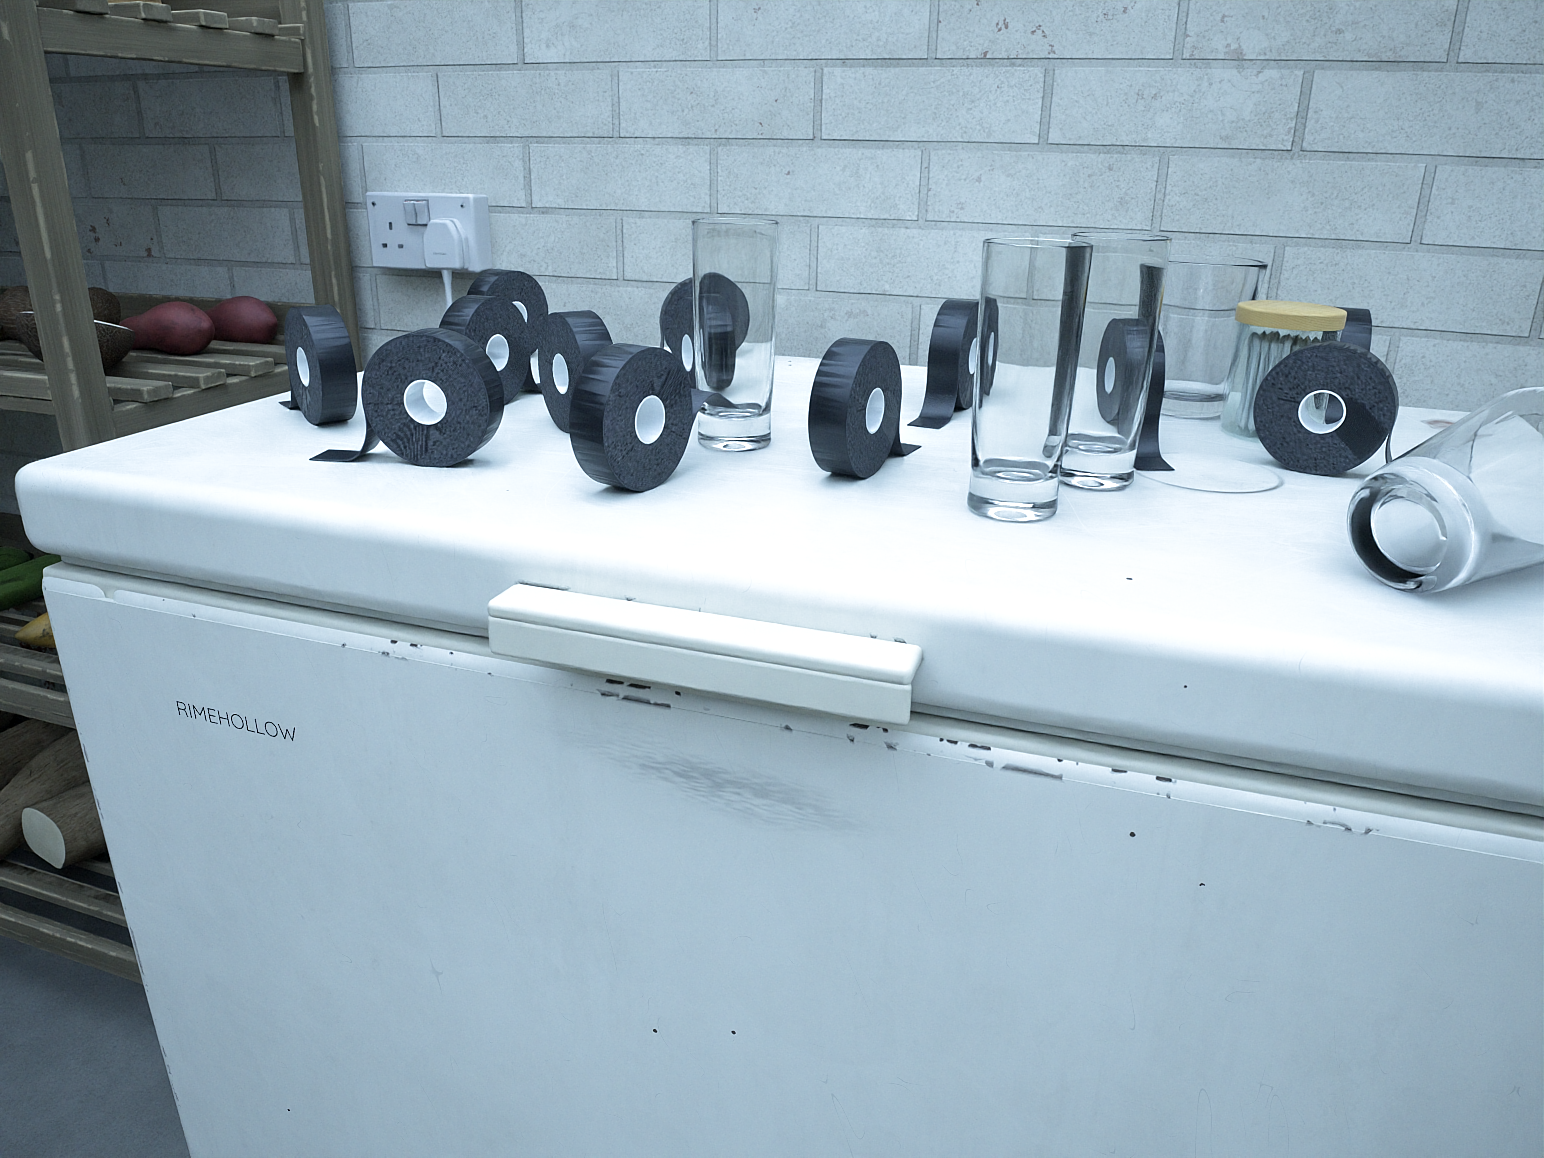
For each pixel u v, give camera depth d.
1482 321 0.950
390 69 1.208
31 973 1.420
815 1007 0.609
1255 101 0.949
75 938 1.284
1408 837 0.467
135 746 0.729
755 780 0.569
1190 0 0.939
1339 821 0.475
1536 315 0.934
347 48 1.216
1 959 1.442
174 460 0.687
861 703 0.493
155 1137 1.187
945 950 0.567
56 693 1.136
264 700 0.670
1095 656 0.481
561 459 0.702
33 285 0.936
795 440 0.758
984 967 0.562
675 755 0.580
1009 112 1.018
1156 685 0.476
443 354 0.652
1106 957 0.536
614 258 1.199
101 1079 1.260
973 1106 0.597
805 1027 0.617
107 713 0.727
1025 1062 0.575
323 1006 0.760
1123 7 0.958
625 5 1.100
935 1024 0.586
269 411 0.818
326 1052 0.778
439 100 1.202
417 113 1.216
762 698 0.510
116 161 1.376
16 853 1.663
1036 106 1.009
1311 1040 0.515
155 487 0.643
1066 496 0.644
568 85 1.148
